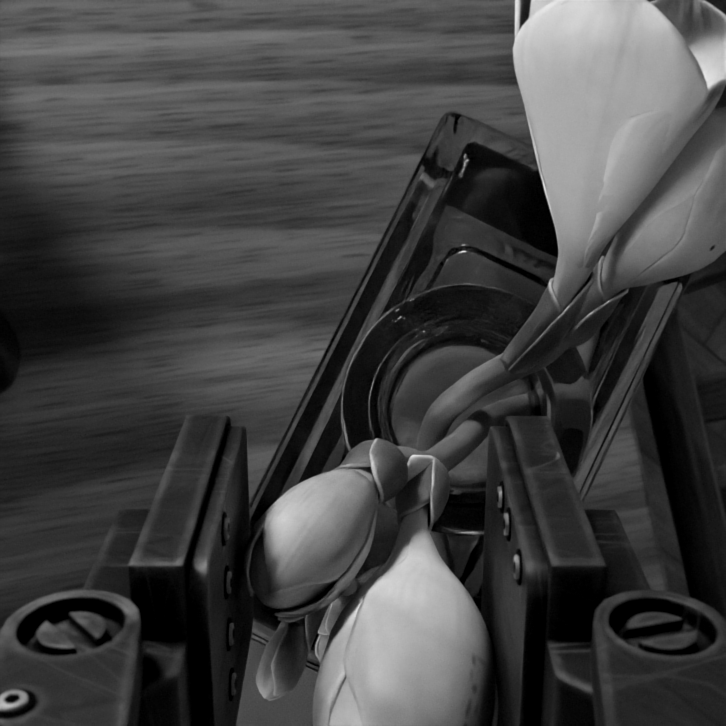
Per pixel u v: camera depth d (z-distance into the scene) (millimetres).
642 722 90
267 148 491
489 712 131
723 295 1402
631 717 91
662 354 725
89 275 464
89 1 479
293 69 499
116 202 470
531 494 122
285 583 133
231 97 490
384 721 124
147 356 465
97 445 455
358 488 143
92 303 462
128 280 467
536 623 111
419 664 127
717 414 694
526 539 115
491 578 141
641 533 514
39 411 451
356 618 135
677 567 1336
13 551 442
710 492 715
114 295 465
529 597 110
